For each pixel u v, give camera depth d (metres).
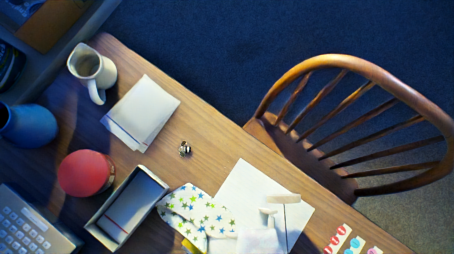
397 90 0.556
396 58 1.570
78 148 0.745
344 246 0.721
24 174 0.735
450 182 1.484
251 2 1.605
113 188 0.733
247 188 0.736
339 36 1.585
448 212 1.466
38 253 0.668
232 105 1.525
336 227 0.727
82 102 0.762
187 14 1.591
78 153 0.688
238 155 0.748
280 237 0.721
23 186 0.731
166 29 1.578
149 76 0.774
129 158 0.743
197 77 1.543
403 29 1.592
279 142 1.041
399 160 1.496
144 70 0.776
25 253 0.672
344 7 1.605
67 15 0.756
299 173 0.744
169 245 0.716
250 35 1.579
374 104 1.534
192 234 0.713
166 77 0.774
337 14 1.602
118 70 0.775
